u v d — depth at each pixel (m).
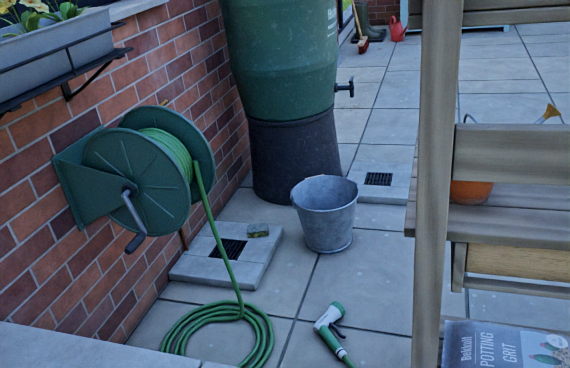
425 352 0.812
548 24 4.857
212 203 2.344
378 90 3.752
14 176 1.231
